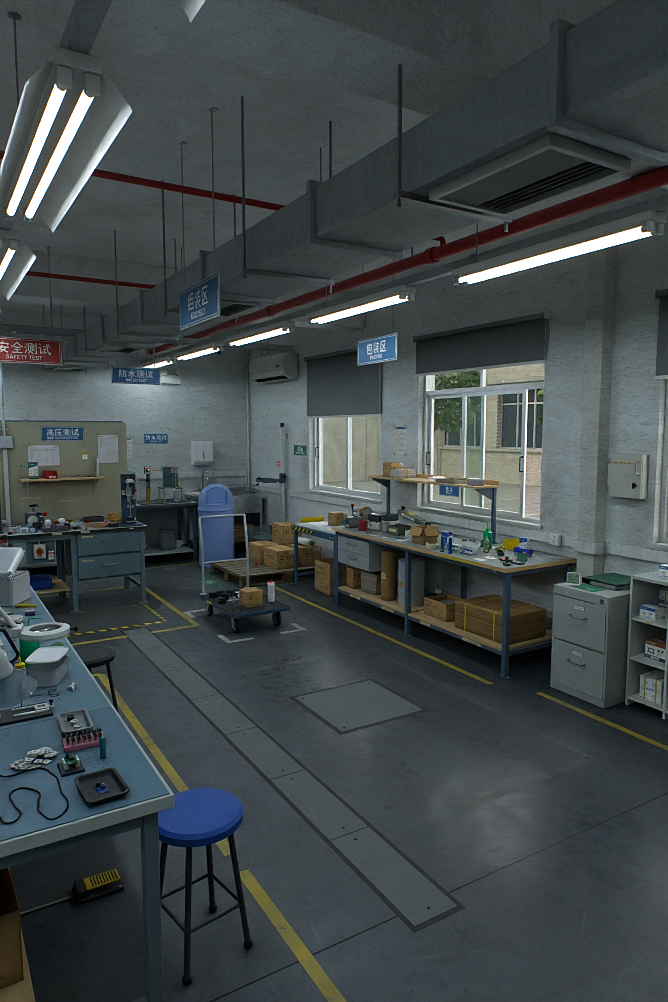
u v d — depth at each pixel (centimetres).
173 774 349.3
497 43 216.3
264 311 612.1
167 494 964.0
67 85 160.1
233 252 330.1
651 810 316.8
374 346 546.5
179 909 251.1
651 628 444.8
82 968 223.6
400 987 216.1
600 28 150.9
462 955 229.2
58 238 531.2
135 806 179.3
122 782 186.9
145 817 183.1
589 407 485.2
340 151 364.8
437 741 386.7
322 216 257.0
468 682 477.3
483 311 587.6
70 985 216.7
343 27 188.1
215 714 422.9
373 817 310.9
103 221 487.8
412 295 421.8
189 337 787.1
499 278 569.4
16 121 176.7
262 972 222.0
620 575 471.9
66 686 261.5
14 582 381.4
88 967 224.0
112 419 915.5
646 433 461.3
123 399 920.7
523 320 542.8
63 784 189.3
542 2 224.6
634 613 433.8
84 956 228.7
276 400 939.6
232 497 884.4
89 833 176.0
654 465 457.5
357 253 285.3
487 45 214.3
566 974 221.3
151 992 188.5
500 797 327.9
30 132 195.1
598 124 164.8
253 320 643.0
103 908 251.6
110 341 569.9
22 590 390.5
